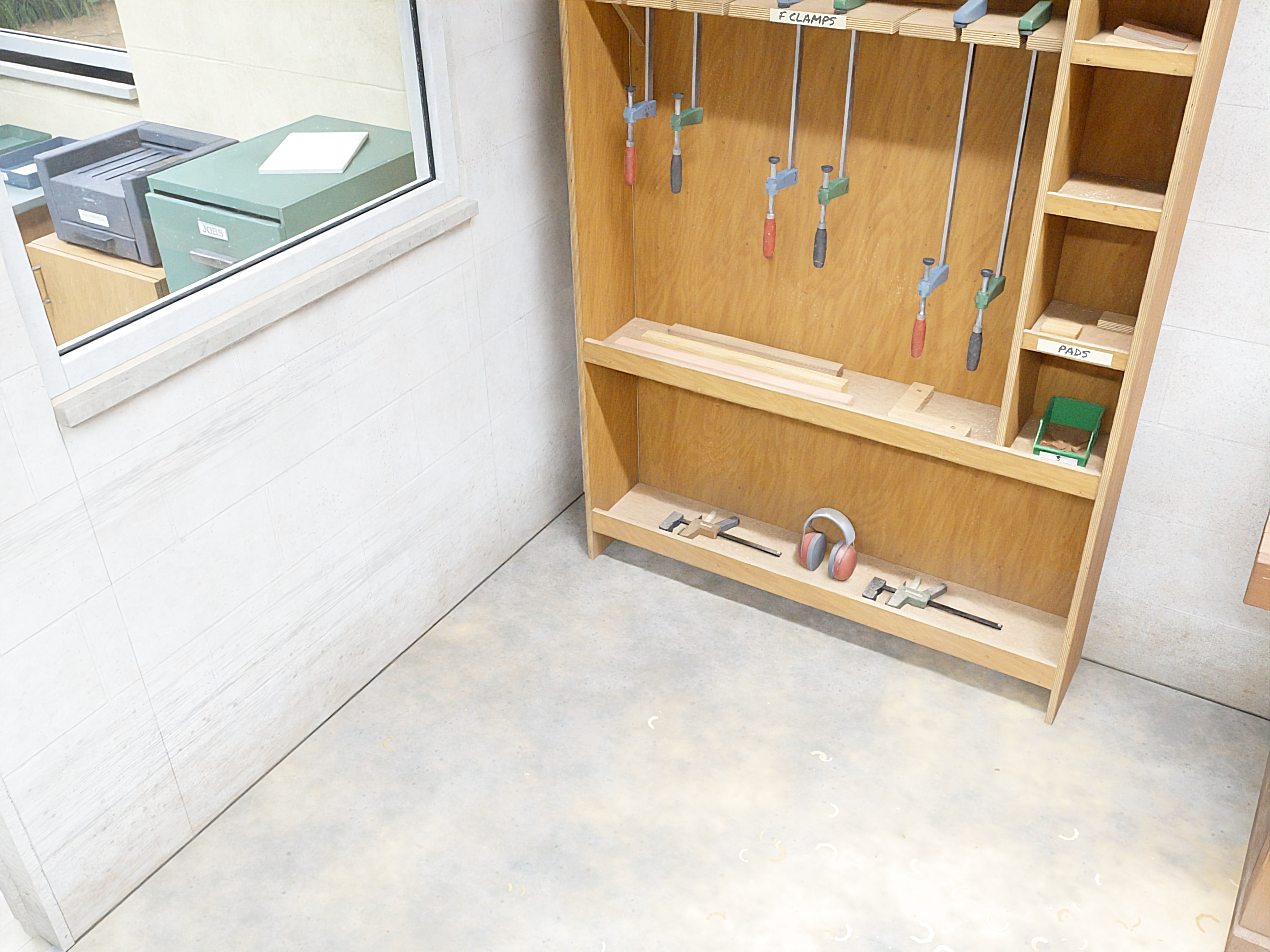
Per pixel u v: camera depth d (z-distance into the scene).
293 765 2.697
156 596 2.262
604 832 2.519
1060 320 2.435
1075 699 2.819
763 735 2.743
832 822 2.529
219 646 2.443
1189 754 2.667
